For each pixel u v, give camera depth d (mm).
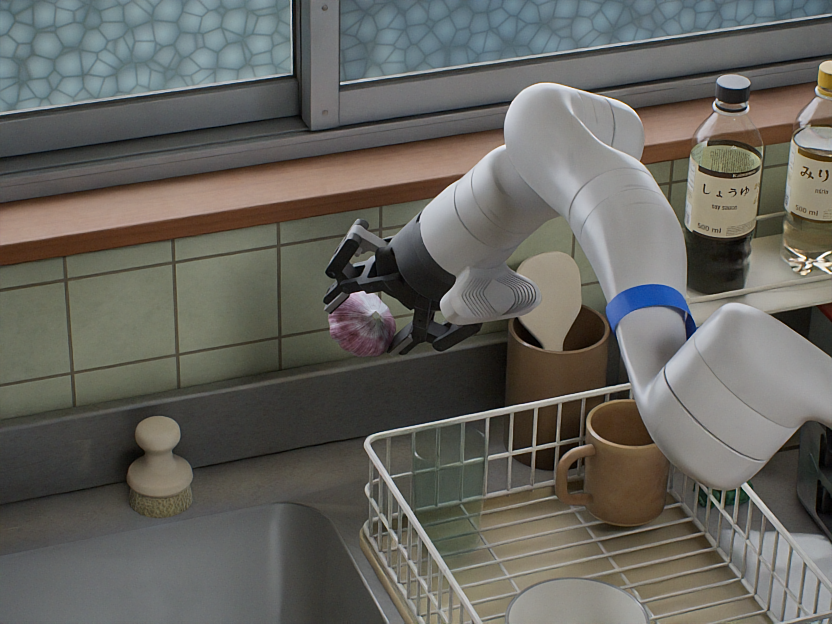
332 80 2204
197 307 2206
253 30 2203
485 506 2219
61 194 2154
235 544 2239
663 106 2332
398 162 2220
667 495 2241
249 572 2259
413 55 2237
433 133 2260
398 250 1928
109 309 2174
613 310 1631
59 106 2169
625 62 2310
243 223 2148
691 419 1522
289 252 2211
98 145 2202
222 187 2171
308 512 2231
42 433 2194
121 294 2170
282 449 2300
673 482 2274
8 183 2130
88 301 2162
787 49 2370
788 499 2255
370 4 2193
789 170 2241
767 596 2128
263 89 2225
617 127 1771
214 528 2222
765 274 2281
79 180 2153
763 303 2235
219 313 2218
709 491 2141
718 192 2180
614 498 2152
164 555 2216
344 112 2228
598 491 2159
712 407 1516
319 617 2273
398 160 2224
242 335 2240
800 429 2345
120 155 2181
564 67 2288
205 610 2262
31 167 2157
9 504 2221
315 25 2168
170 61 2190
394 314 2289
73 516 2208
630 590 2125
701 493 2239
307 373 2268
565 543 2182
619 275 1641
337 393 2289
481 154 2238
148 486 2193
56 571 2183
